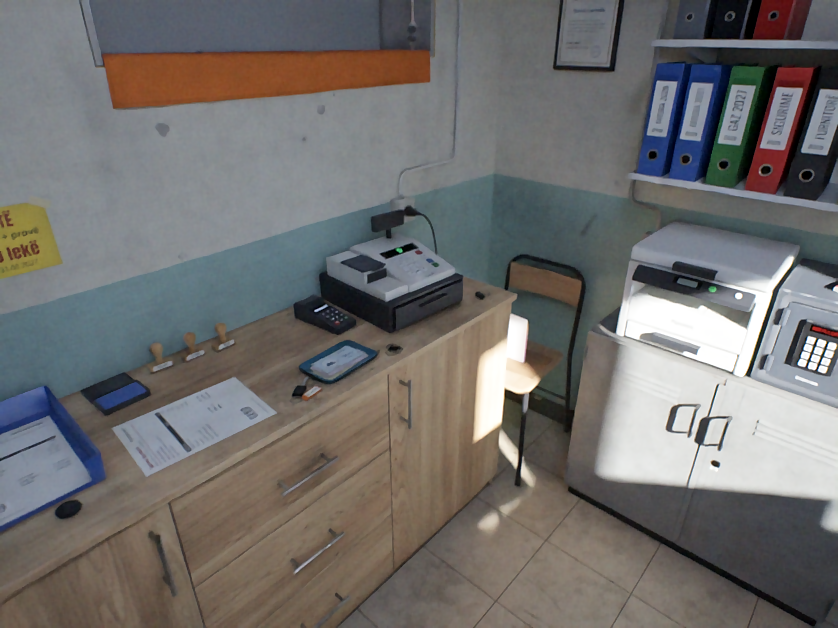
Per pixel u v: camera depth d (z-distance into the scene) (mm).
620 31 1878
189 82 1319
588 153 2101
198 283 1505
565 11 1962
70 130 1168
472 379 1845
